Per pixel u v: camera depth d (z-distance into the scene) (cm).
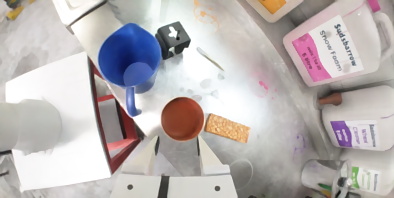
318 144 39.9
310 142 41.6
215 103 33.8
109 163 36.6
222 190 12.1
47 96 31.4
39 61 93.4
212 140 32.8
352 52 18.9
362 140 25.4
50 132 27.9
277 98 38.8
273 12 30.4
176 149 30.7
